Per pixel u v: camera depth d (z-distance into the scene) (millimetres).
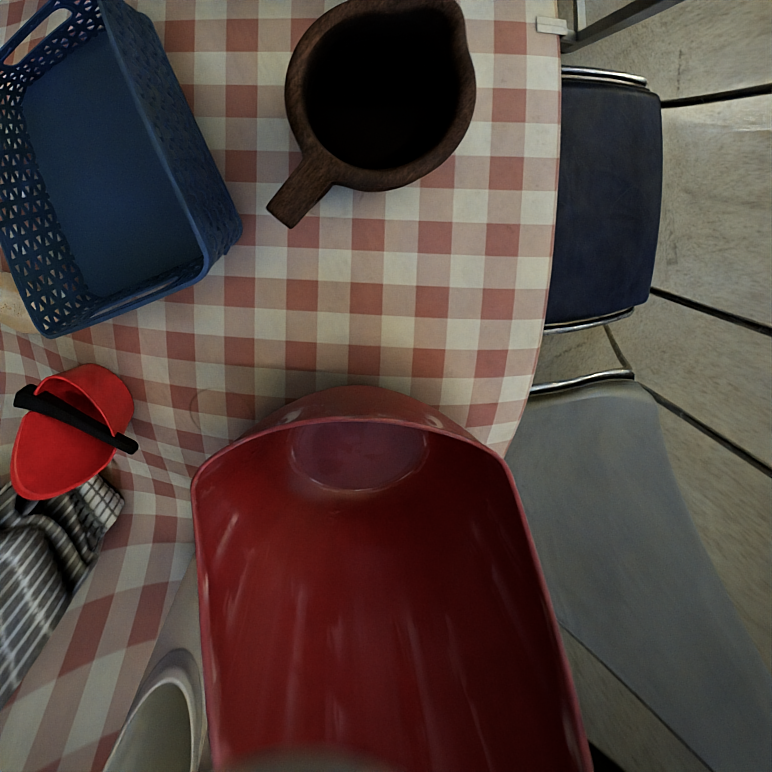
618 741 1191
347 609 346
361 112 404
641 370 1111
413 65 361
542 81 397
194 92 428
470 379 421
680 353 1097
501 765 305
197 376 448
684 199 1065
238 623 318
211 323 442
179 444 458
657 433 678
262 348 439
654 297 1093
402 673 330
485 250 412
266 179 427
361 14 237
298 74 244
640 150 651
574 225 672
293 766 57
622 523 694
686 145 1055
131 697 481
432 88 356
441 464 406
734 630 691
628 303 668
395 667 332
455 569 332
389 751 322
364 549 369
